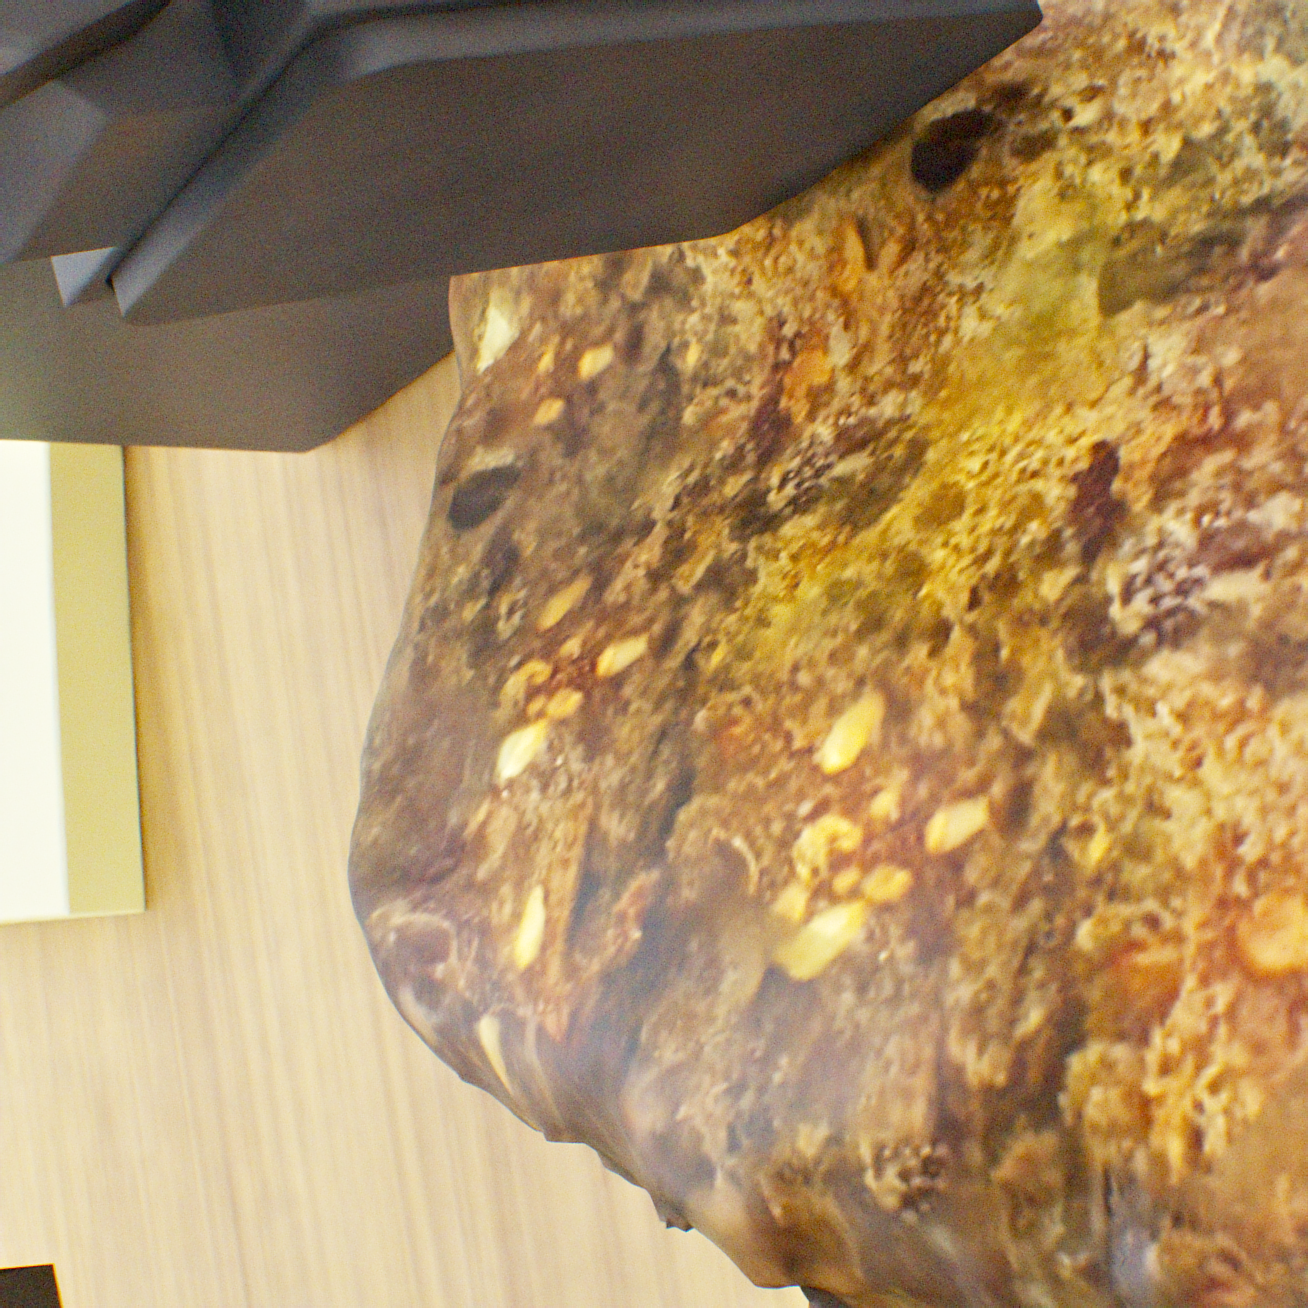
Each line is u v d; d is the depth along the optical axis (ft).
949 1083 0.337
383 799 0.483
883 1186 0.340
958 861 0.353
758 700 0.403
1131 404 0.372
